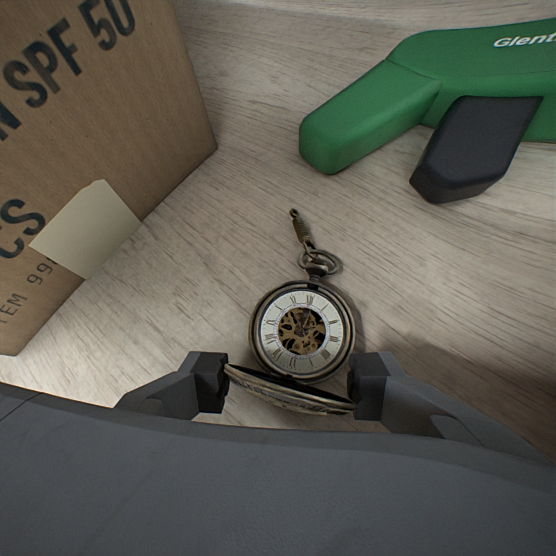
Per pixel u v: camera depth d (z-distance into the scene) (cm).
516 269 10.8
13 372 15.6
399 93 12.8
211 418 12.0
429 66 13.0
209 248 15.4
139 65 10.7
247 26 23.8
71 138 10.7
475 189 11.1
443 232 12.2
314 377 10.8
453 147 11.4
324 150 13.3
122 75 10.5
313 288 12.4
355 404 7.6
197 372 9.3
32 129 9.4
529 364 9.6
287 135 17.0
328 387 11.2
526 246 11.1
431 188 11.6
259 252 14.5
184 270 15.2
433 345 10.6
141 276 15.8
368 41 18.8
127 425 5.8
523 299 10.4
